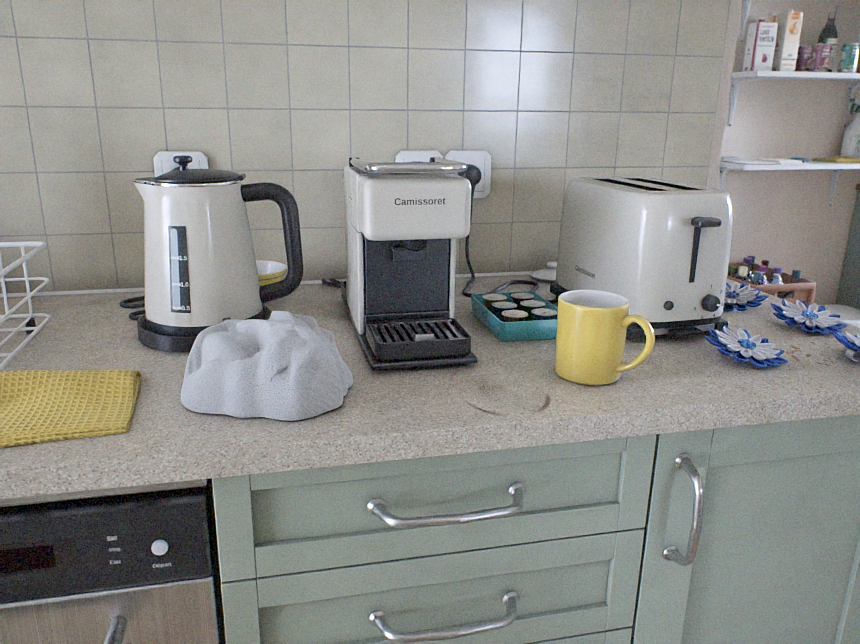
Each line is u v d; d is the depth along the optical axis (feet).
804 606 3.085
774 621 3.071
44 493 2.019
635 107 4.169
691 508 2.742
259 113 3.718
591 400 2.475
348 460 2.203
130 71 3.526
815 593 3.076
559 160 4.162
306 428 2.238
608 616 2.814
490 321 3.186
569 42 3.969
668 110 4.221
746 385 2.624
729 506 2.817
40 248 2.956
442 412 2.365
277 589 2.438
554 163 4.161
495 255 4.251
